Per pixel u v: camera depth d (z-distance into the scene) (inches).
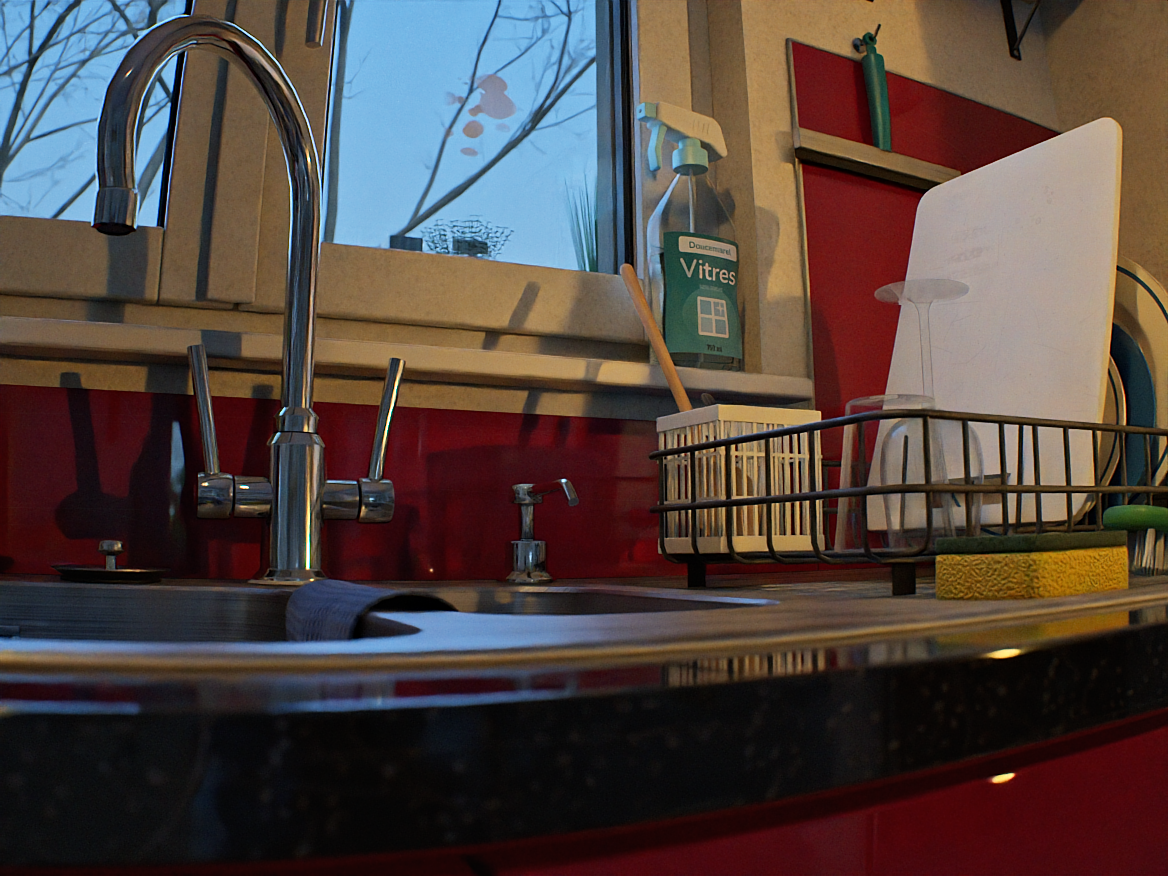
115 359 28.18
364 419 31.58
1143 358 28.26
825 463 33.64
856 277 41.38
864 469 21.48
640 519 35.46
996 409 28.92
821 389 39.77
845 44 43.42
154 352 27.53
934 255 34.22
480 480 33.04
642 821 7.73
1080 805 11.19
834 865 9.40
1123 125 46.17
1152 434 24.91
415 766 6.96
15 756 5.76
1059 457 25.99
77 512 27.32
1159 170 44.21
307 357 26.74
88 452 27.67
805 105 41.43
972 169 45.82
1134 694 10.67
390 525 31.53
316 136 34.00
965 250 32.74
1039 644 9.98
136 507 28.12
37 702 6.07
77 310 30.49
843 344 40.58
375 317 34.32
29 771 5.78
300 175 27.05
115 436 28.09
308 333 26.83
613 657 10.13
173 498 28.65
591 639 10.50
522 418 33.96
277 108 26.15
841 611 14.83
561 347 38.09
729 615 14.73
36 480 26.88
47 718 5.90
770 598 19.20
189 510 28.82
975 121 46.48
